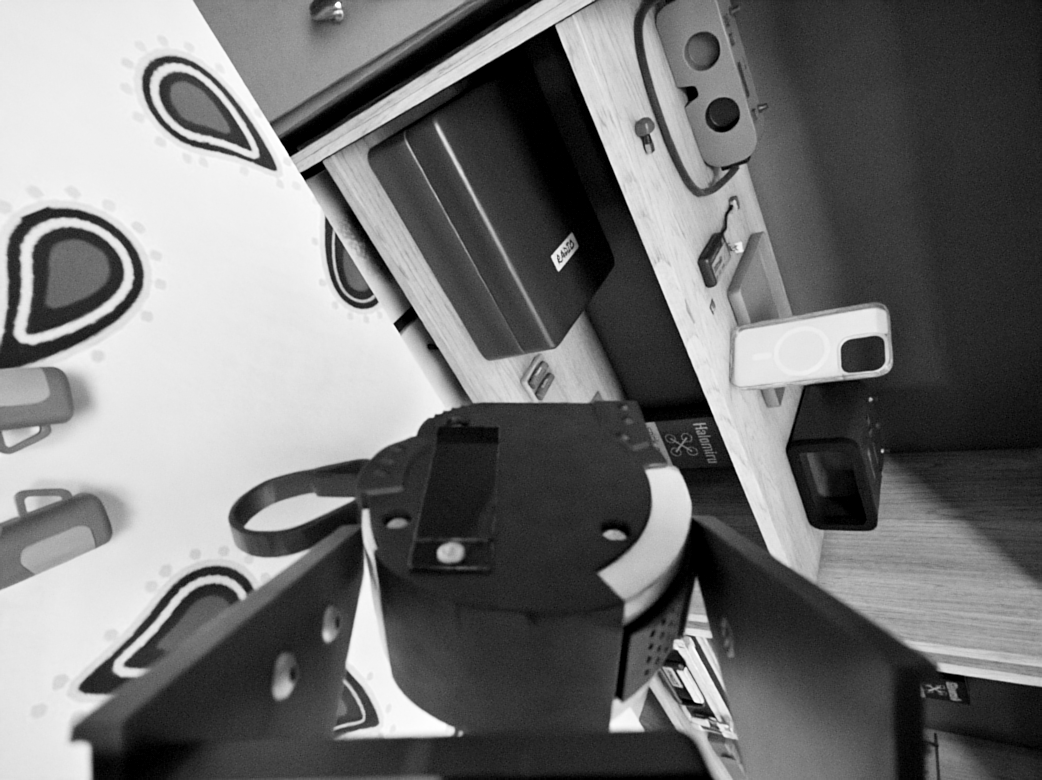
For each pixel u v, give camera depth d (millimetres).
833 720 73
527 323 765
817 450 783
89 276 237
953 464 911
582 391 1033
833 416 814
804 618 80
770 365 657
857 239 801
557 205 812
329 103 595
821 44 690
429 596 106
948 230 750
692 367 1044
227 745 60
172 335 258
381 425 338
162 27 268
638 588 108
